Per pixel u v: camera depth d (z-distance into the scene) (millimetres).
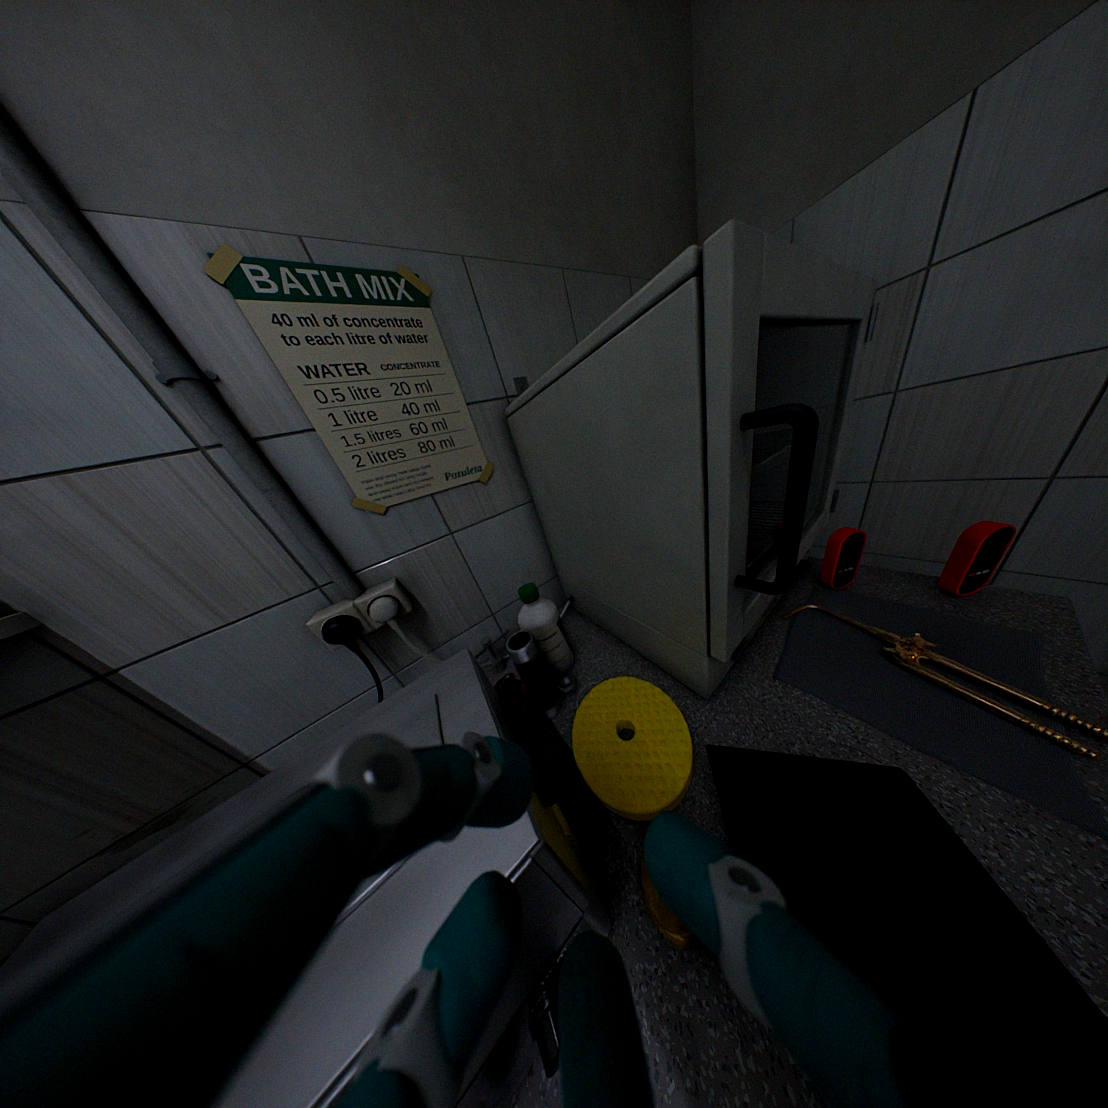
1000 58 319
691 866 64
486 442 430
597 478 302
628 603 374
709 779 257
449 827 53
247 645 313
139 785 286
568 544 453
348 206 288
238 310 258
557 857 124
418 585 414
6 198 190
